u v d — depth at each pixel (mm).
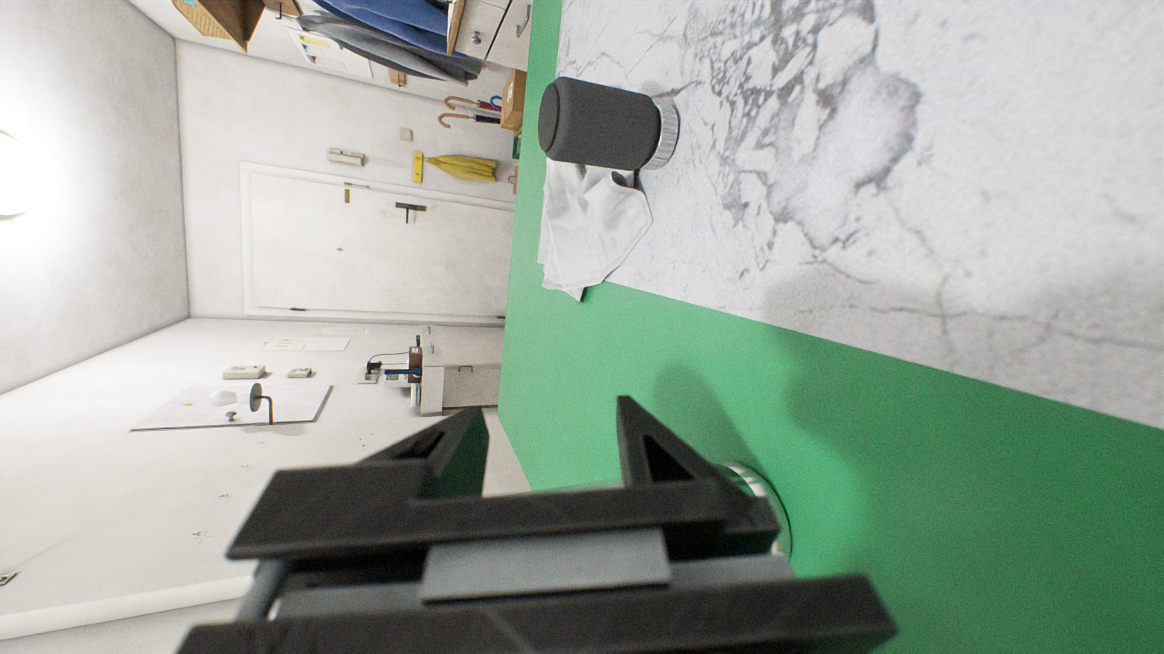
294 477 77
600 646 54
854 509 190
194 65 2425
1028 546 136
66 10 1615
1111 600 119
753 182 253
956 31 159
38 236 1544
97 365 1767
